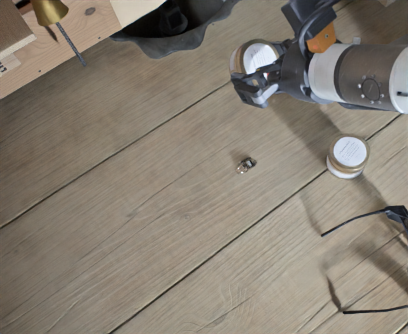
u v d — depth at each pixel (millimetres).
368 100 414
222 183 703
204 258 655
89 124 748
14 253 660
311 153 724
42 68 721
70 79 785
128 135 739
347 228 672
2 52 525
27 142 735
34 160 722
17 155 725
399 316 620
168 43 809
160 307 628
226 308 626
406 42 400
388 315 621
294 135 737
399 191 695
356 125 744
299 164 716
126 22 767
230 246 662
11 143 734
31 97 770
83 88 777
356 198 691
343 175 686
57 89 777
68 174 711
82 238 669
